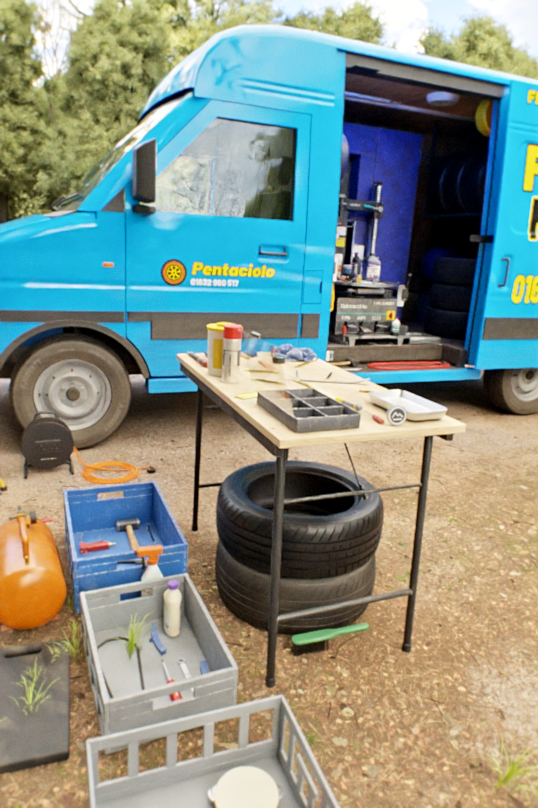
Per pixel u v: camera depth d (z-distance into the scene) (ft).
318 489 8.091
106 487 8.359
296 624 6.394
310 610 5.737
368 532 6.474
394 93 14.850
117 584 6.703
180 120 10.721
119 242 10.731
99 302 10.879
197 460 8.356
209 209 17.457
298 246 12.099
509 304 14.224
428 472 5.887
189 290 11.473
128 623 6.435
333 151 12.047
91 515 8.385
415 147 16.651
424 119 17.542
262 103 11.197
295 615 5.663
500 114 13.558
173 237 11.079
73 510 8.262
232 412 5.992
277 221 11.795
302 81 11.421
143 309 11.226
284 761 4.767
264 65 11.081
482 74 12.981
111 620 6.337
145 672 5.766
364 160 16.216
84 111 102.635
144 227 10.831
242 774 4.591
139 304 11.171
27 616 6.087
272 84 11.216
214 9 124.432
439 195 17.293
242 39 10.840
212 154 16.849
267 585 6.360
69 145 89.444
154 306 11.291
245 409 5.624
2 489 9.621
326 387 6.700
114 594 6.268
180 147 10.785
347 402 5.975
